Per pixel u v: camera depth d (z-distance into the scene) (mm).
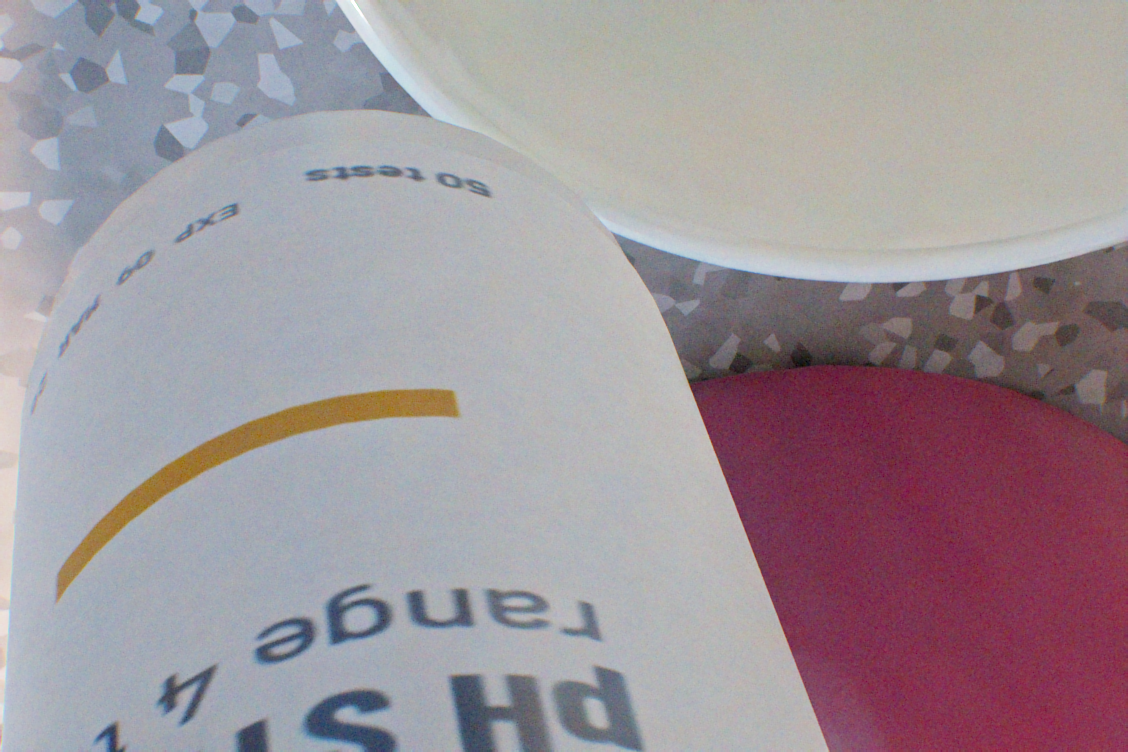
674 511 107
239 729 91
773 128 183
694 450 117
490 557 98
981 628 203
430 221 122
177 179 132
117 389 117
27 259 223
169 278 122
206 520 103
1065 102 184
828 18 194
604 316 121
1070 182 178
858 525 216
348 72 217
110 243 130
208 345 115
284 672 92
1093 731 192
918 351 242
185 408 111
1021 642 202
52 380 125
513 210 126
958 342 242
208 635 96
